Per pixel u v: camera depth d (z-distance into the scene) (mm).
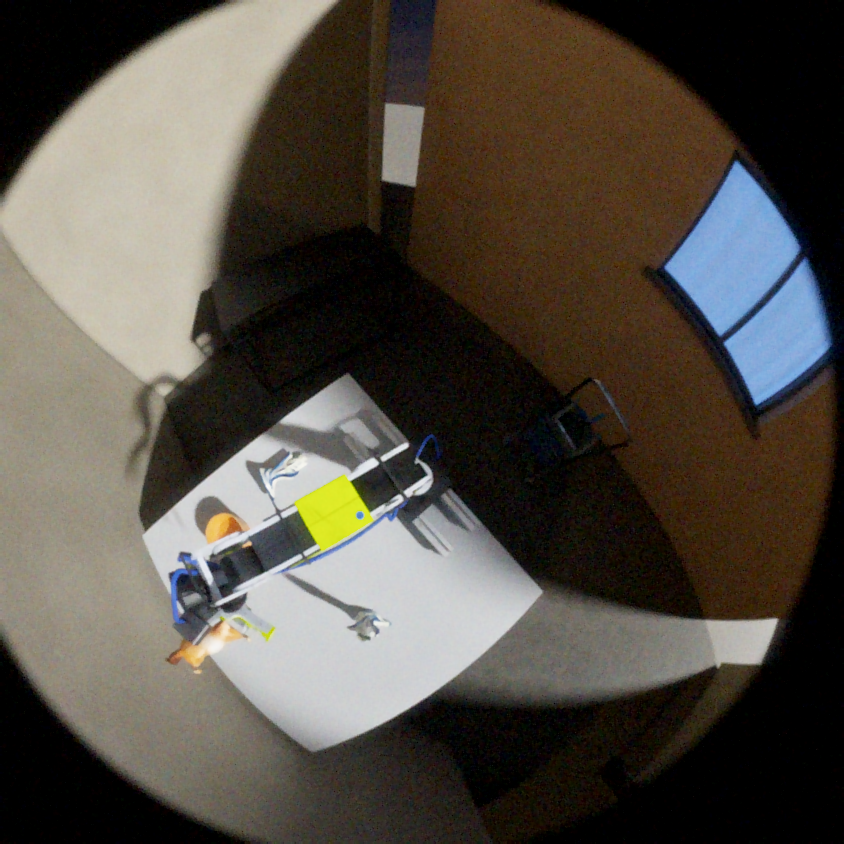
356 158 1376
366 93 882
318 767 362
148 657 347
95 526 503
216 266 1407
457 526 787
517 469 1727
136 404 1278
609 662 1096
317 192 1464
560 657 1187
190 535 714
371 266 1347
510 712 1017
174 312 1397
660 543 1485
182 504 750
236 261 1496
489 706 1058
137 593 509
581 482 1703
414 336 2097
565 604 1358
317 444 865
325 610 670
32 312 369
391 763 547
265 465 828
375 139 1292
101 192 427
